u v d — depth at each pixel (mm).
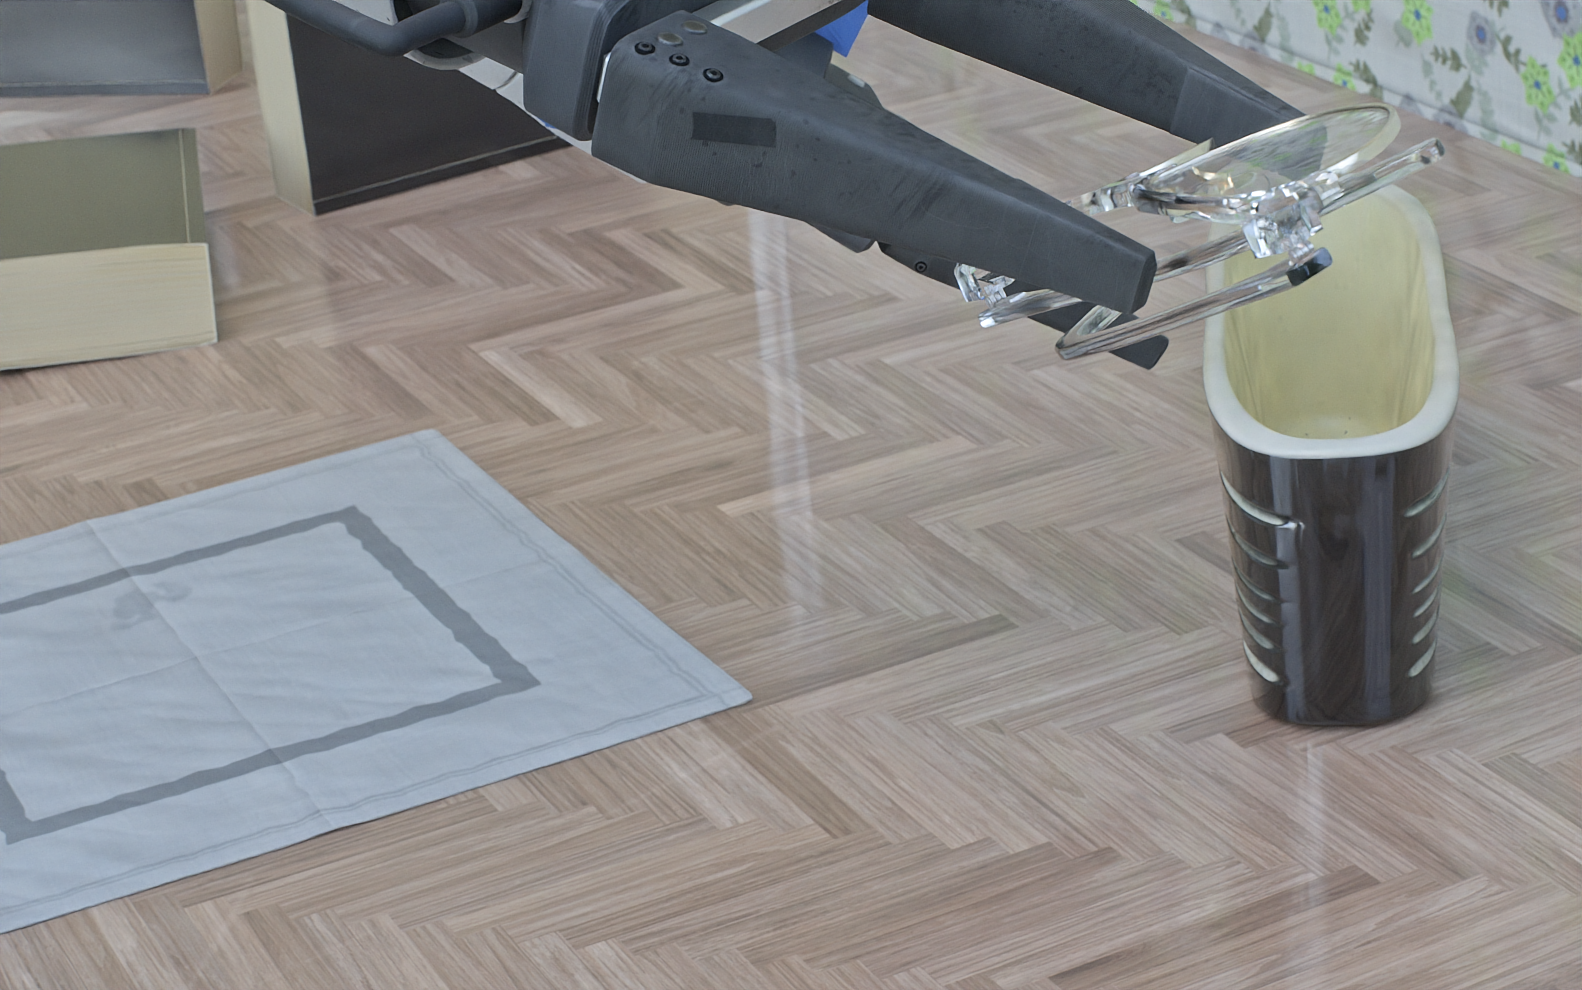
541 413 1265
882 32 1690
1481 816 922
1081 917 896
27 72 1739
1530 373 1206
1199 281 1324
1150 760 972
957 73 1612
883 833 949
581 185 1511
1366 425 1147
